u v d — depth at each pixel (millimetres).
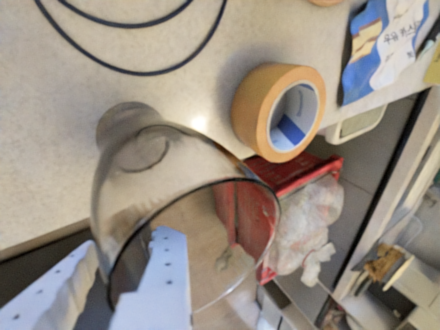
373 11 286
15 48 136
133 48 171
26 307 64
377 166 918
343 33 283
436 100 670
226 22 199
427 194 1263
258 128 215
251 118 217
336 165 973
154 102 200
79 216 212
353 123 603
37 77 148
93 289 858
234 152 280
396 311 1195
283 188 841
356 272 1208
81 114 173
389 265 1068
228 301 2545
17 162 165
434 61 460
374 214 986
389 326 1248
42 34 140
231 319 2873
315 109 251
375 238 1037
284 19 228
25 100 151
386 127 838
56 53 148
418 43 400
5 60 136
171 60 190
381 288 1303
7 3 125
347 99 350
